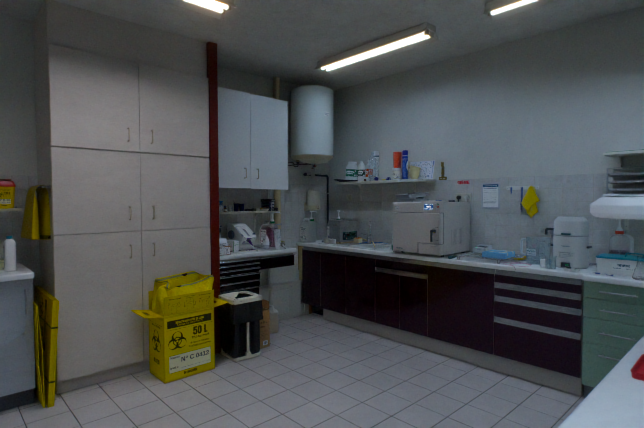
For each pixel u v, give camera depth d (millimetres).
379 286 4138
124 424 2570
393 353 3741
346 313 4479
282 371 3357
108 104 3111
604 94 3184
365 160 4944
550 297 2994
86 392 3002
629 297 2625
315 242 4985
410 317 3878
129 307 3246
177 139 3477
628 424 873
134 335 3277
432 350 3767
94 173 3057
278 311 4741
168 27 3343
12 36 3138
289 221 4974
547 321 3012
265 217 4736
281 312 4771
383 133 4738
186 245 3552
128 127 3186
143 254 3310
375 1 2919
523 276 3125
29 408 2773
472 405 2791
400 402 2835
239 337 3567
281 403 2828
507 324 3222
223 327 3708
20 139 3186
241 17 3165
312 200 5021
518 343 3166
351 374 3294
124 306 3221
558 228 3074
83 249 3020
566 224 3023
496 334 3288
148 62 3332
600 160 3214
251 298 3597
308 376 3259
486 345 3350
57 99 2889
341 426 2538
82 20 3009
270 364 3501
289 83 4936
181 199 3512
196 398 2905
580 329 2861
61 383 2988
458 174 4080
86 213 3028
